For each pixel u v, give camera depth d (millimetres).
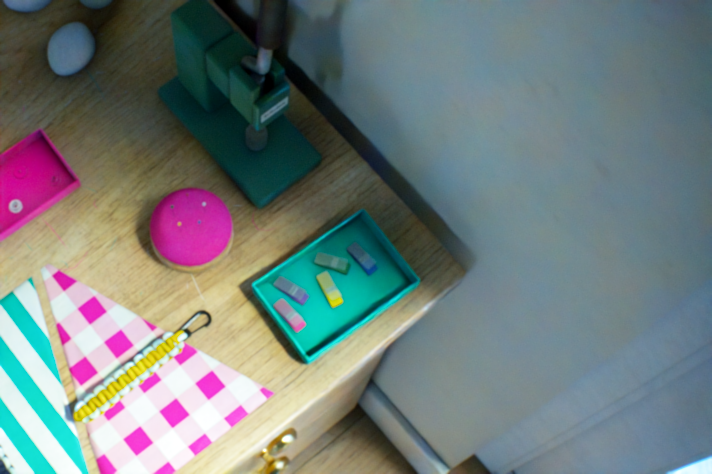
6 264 862
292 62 943
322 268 852
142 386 823
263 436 807
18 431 812
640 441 1041
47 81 922
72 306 848
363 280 847
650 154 557
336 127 955
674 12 464
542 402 944
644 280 648
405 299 842
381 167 924
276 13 651
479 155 747
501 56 633
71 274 858
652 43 494
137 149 896
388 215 868
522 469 1455
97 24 941
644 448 1042
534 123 650
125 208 877
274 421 810
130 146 897
